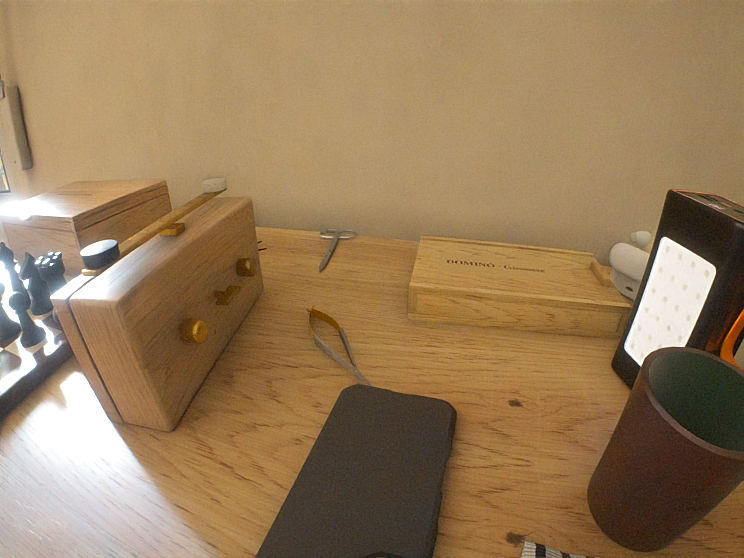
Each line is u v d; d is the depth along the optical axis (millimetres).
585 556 143
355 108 451
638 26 313
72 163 619
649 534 131
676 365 155
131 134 551
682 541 139
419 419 217
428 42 391
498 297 305
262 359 282
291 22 414
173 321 216
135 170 584
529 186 440
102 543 142
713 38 286
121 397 201
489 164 442
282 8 406
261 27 424
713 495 106
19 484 159
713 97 318
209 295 262
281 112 476
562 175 422
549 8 335
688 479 109
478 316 317
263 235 512
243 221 314
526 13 346
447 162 455
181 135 530
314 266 425
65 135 591
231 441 212
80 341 182
